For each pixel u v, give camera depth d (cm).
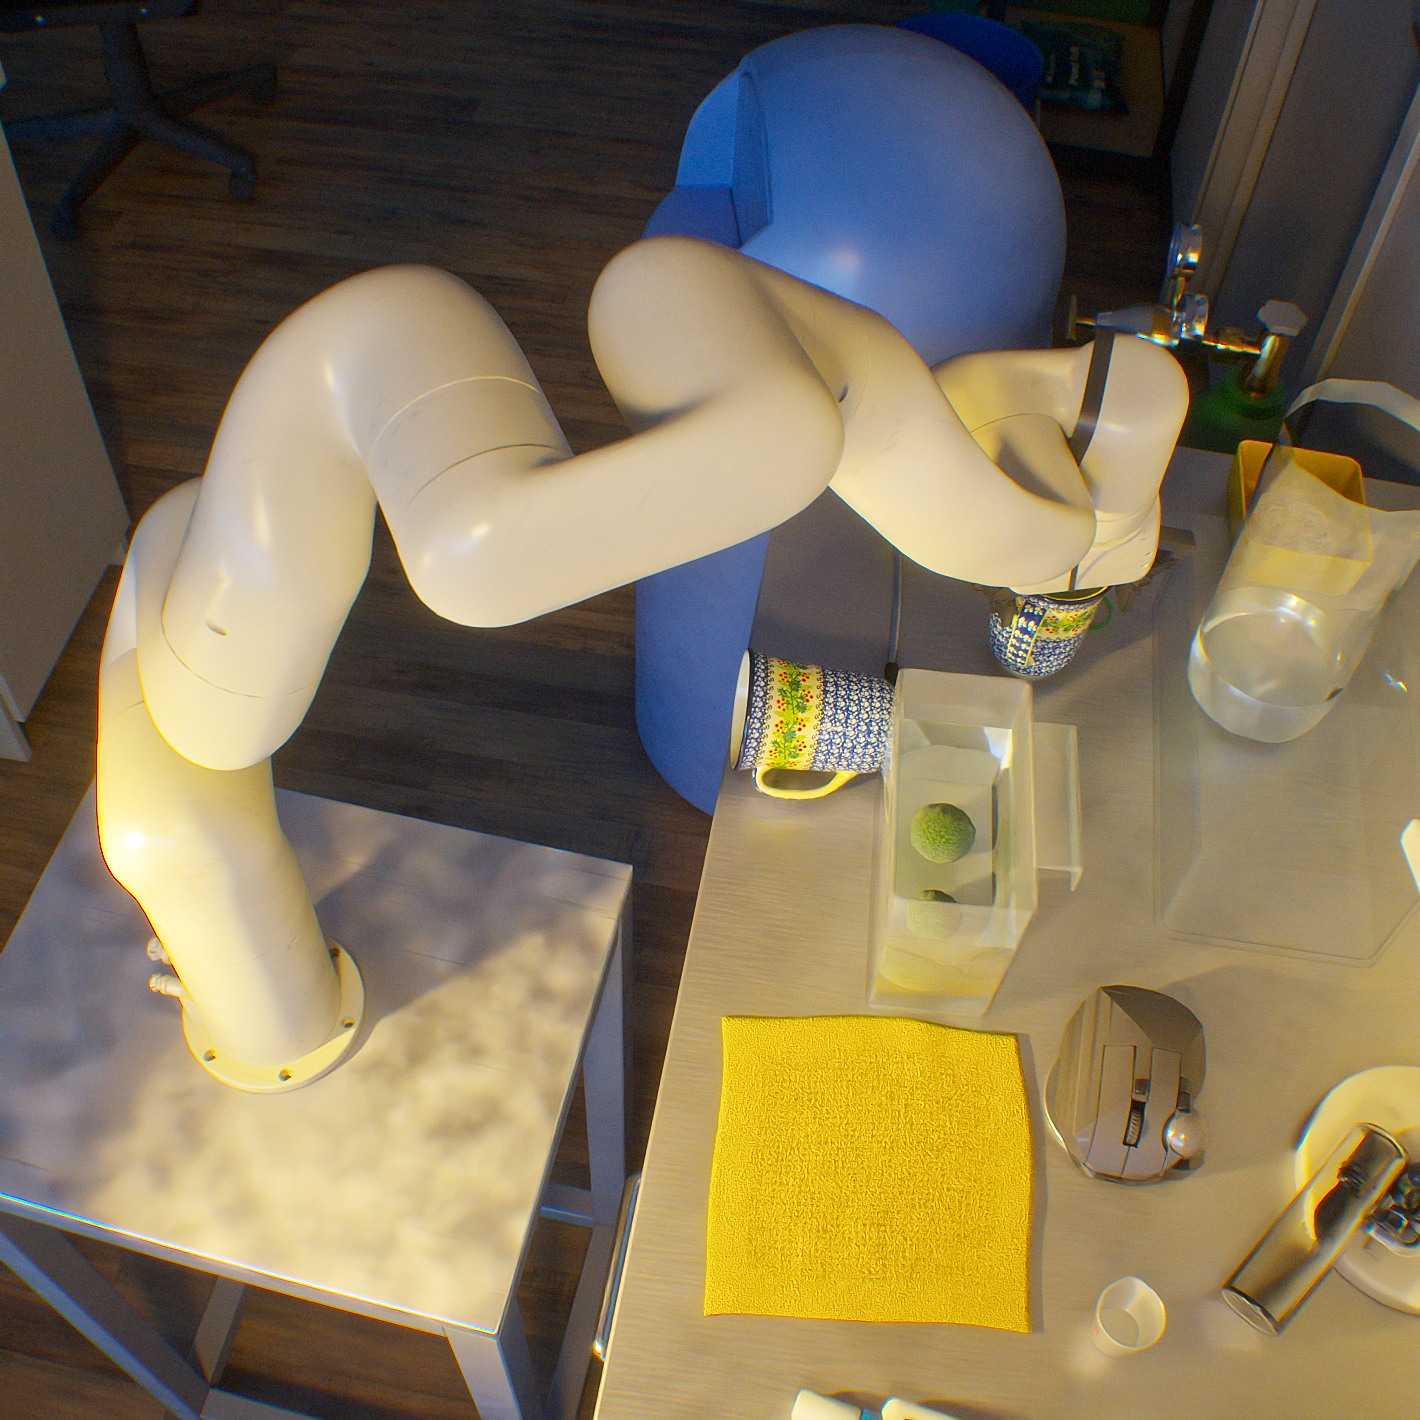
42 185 305.8
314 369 66.1
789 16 356.9
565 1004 107.2
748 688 109.0
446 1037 105.2
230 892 84.0
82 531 221.1
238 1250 95.4
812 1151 97.4
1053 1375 89.6
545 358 277.5
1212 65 277.4
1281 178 246.7
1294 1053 103.1
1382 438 158.3
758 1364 89.4
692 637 192.7
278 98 327.4
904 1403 86.2
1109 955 107.2
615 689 232.8
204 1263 97.4
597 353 69.4
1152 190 317.6
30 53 338.0
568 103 329.4
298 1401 168.8
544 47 343.6
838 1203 95.4
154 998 105.7
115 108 302.3
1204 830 113.9
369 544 71.2
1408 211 158.5
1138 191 319.4
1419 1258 92.4
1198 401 159.3
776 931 107.3
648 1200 95.2
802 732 109.7
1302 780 117.1
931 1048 101.9
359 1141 100.3
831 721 109.8
